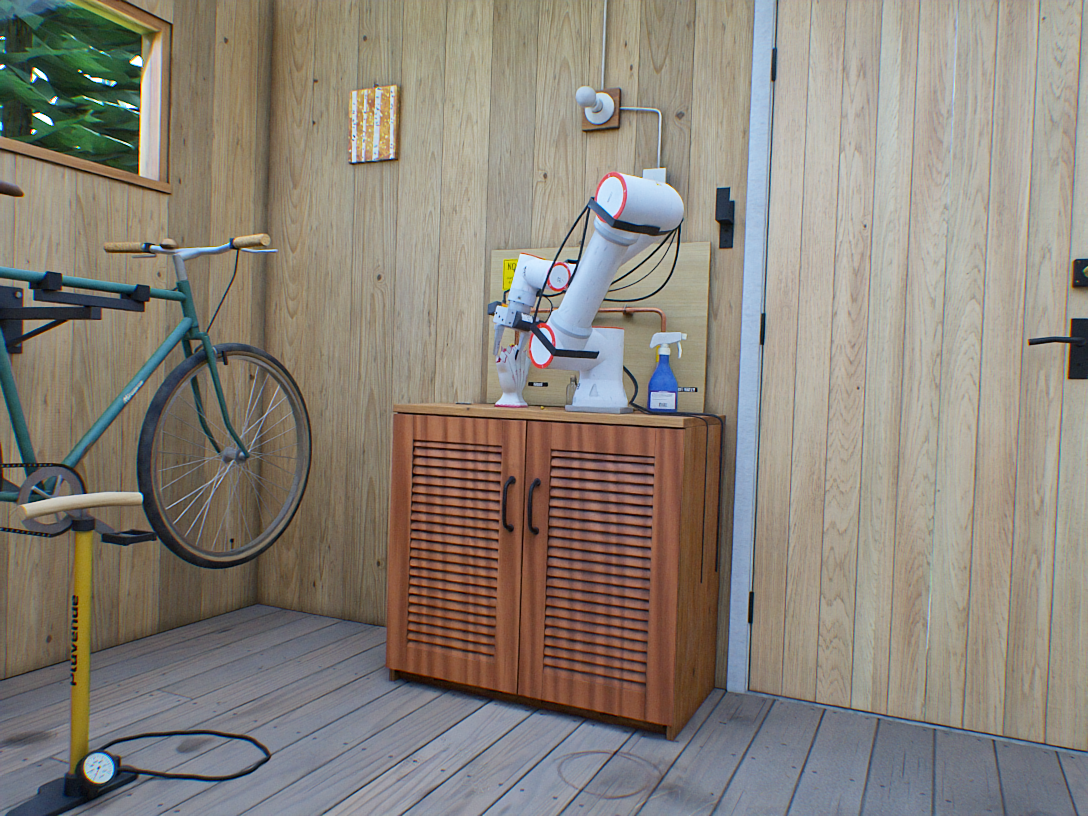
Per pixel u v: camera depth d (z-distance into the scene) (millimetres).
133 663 2525
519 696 2281
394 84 2951
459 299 2849
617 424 2153
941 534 2241
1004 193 2173
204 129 2908
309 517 3125
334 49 3058
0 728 2038
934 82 2239
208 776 1813
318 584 3110
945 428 2235
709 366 2495
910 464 2272
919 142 2256
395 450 2413
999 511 2184
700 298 2478
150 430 2307
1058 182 2123
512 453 2256
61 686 2322
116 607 2674
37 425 2414
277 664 2561
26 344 2375
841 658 2350
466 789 1816
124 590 2698
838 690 2354
